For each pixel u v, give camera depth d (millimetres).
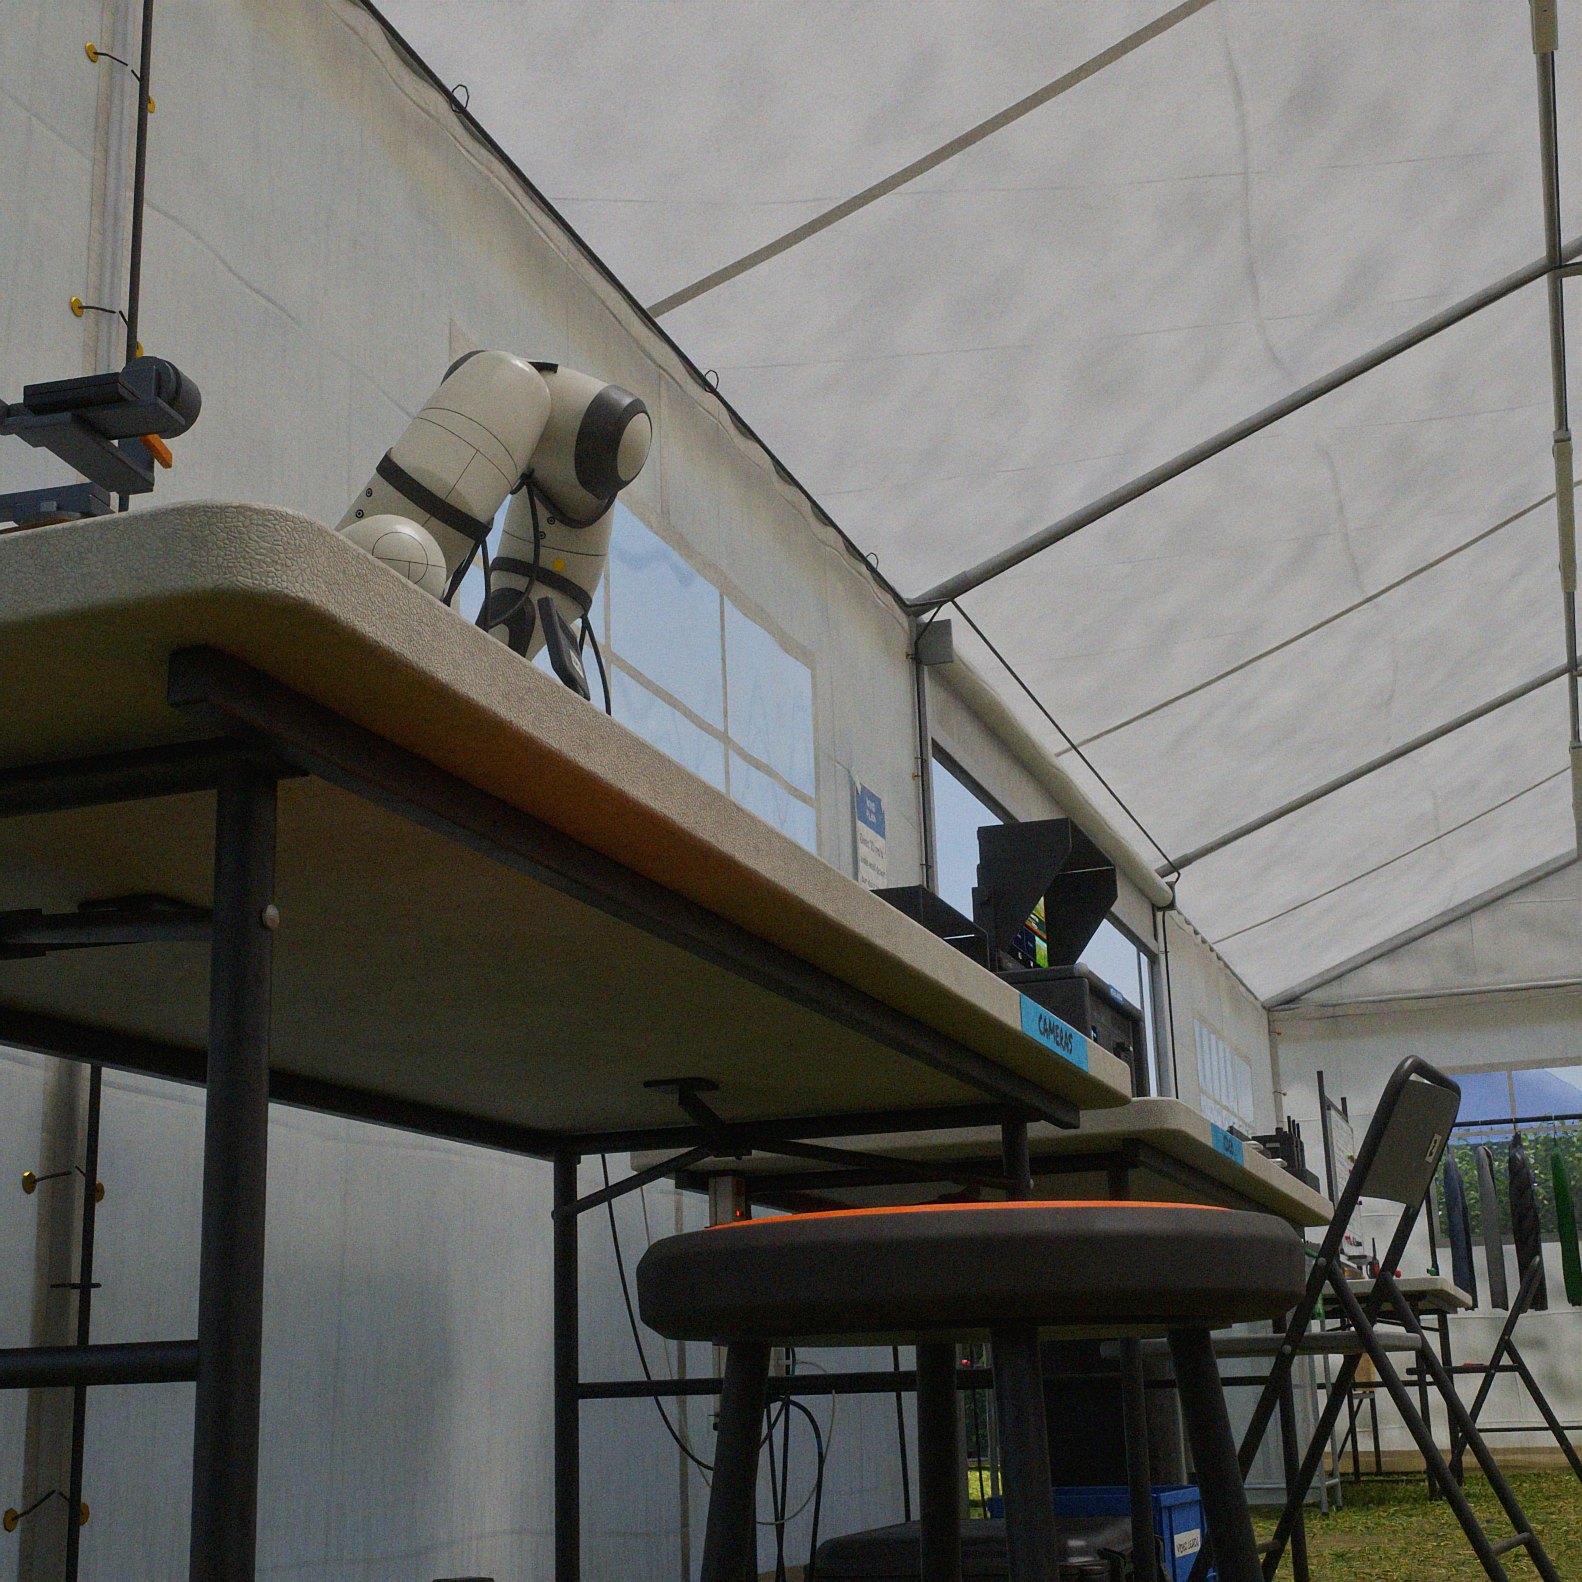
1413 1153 3052
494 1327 2823
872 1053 2110
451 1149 2769
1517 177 4596
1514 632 7219
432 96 3067
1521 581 6803
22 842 1264
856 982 1757
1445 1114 3121
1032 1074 2278
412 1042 1968
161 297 2376
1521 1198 9596
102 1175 2110
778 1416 2936
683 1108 2259
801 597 4401
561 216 3367
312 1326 2424
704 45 3282
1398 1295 3269
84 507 1522
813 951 1634
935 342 4257
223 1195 998
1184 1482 4607
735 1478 1076
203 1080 1987
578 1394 2528
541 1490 2895
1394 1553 5121
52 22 2244
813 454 4482
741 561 4101
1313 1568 4753
